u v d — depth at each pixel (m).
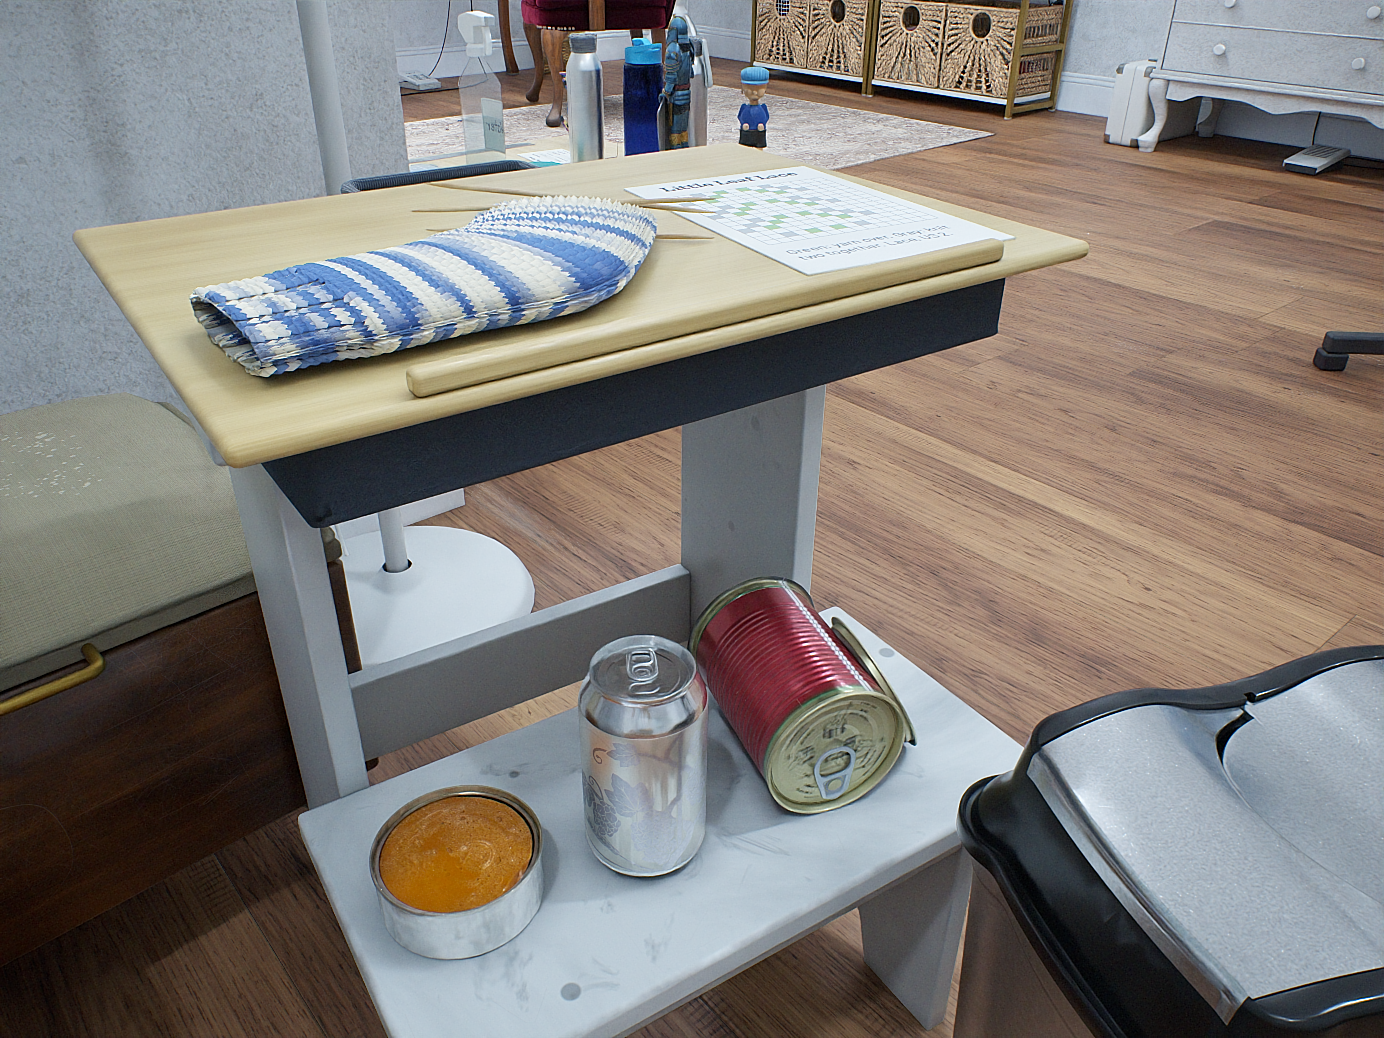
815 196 0.623
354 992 0.799
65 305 1.044
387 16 1.136
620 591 0.868
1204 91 3.264
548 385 0.398
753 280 0.490
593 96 1.920
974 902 0.555
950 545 1.353
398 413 0.368
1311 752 0.503
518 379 0.391
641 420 0.464
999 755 0.661
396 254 0.444
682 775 0.540
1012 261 0.521
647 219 0.529
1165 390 1.782
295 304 0.395
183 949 0.831
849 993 0.800
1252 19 3.099
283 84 1.095
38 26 0.944
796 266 0.505
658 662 0.548
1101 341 1.977
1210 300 2.181
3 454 0.755
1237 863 0.426
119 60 0.994
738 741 0.670
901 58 4.203
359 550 1.271
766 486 0.759
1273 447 1.599
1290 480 1.509
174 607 0.683
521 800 0.577
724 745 0.667
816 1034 0.771
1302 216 2.761
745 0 5.172
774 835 0.603
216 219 0.577
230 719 0.743
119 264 0.506
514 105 4.150
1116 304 2.157
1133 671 1.135
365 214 0.587
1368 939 0.395
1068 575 1.295
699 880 0.576
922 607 1.235
